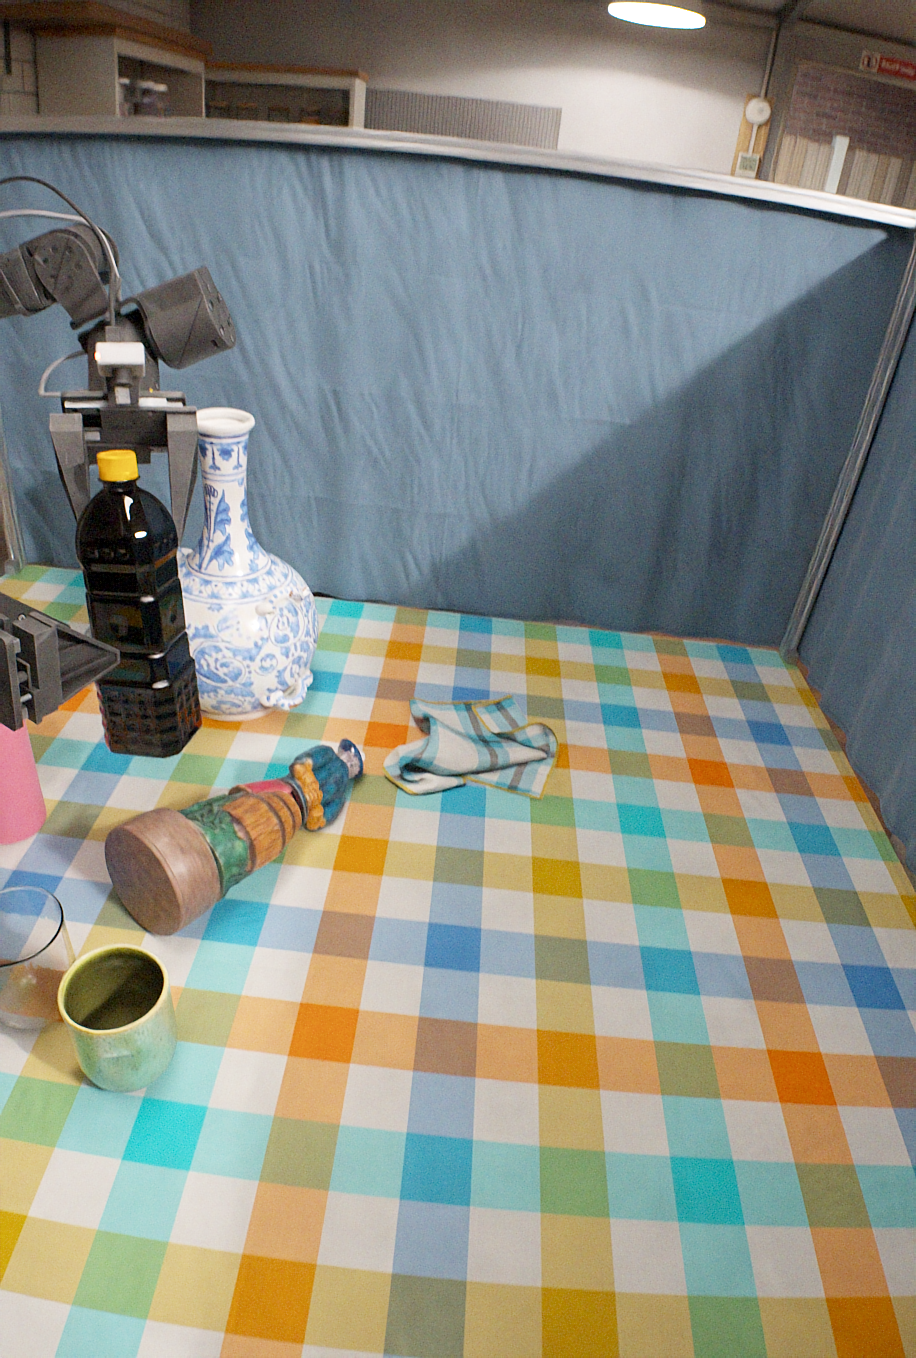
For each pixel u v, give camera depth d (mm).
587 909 820
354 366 1112
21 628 537
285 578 970
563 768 1004
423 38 3652
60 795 877
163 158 982
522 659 1210
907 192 6393
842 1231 570
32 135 966
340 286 1058
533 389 1114
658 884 858
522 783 971
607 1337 503
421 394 1126
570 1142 618
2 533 2007
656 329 1067
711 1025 719
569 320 1063
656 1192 590
